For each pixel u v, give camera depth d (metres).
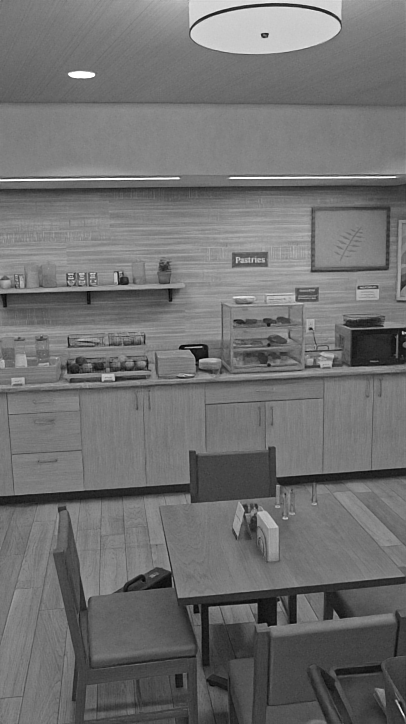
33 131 4.089
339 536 2.473
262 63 3.296
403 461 5.088
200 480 3.175
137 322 5.285
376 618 1.752
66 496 4.850
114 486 4.794
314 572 2.207
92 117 4.124
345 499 4.760
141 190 5.114
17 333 5.167
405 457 5.084
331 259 5.411
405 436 5.054
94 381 4.688
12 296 5.113
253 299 4.892
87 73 3.398
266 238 5.316
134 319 5.277
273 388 4.837
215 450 4.856
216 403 4.818
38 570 3.801
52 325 5.194
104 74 3.441
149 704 2.661
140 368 4.735
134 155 4.199
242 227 5.273
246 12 1.972
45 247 5.085
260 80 3.643
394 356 5.050
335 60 3.262
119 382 4.640
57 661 2.953
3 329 5.146
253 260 5.328
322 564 2.260
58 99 3.998
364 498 4.770
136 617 2.477
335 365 5.042
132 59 3.175
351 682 1.458
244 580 2.165
